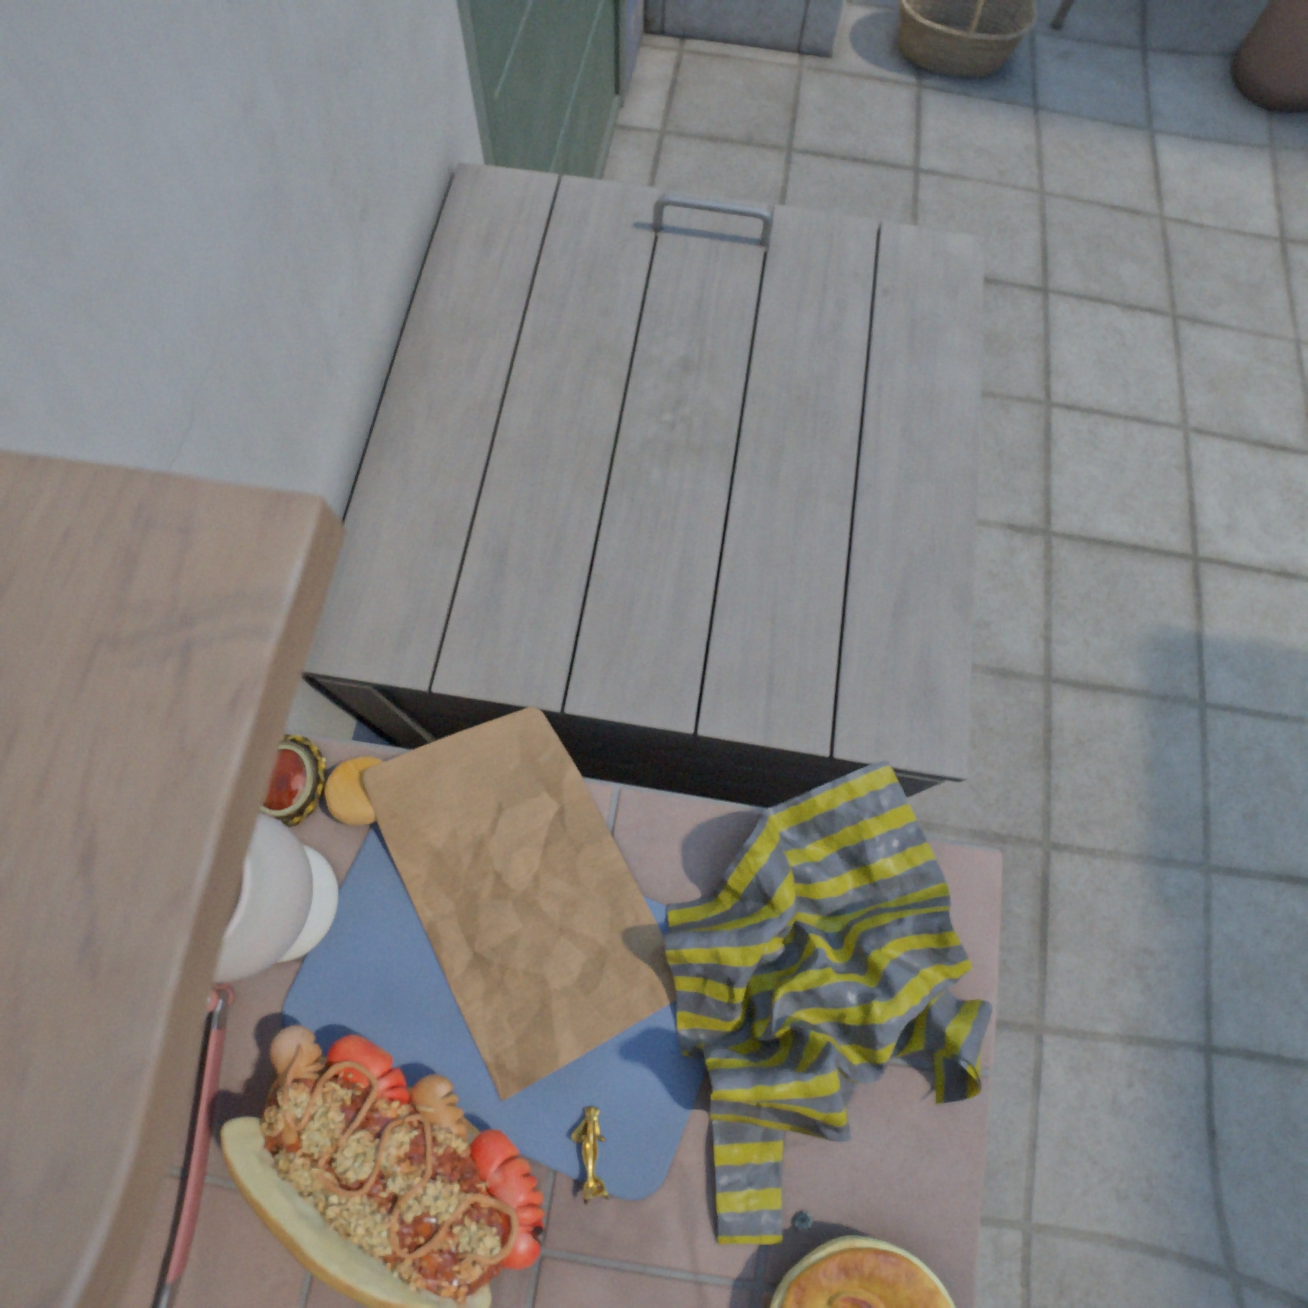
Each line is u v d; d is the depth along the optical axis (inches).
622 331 32.39
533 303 32.72
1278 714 60.76
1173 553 64.81
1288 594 63.95
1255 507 66.37
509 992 22.43
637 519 29.82
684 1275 20.50
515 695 27.62
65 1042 6.41
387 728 35.42
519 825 23.84
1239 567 64.58
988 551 64.46
